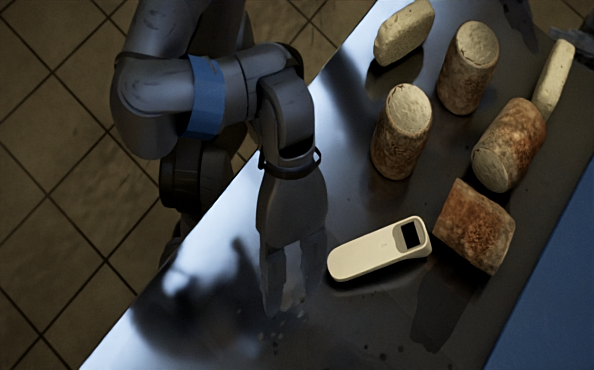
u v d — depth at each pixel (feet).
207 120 2.938
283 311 3.571
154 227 6.897
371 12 4.247
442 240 3.713
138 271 6.734
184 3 3.157
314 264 3.361
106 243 6.787
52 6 7.571
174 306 3.513
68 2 7.612
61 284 6.608
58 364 6.371
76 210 6.860
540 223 3.914
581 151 4.099
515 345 3.609
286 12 7.917
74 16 7.565
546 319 3.676
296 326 3.554
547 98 3.951
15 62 7.302
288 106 2.950
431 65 4.173
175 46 3.102
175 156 4.496
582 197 3.940
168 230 6.904
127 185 7.007
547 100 3.952
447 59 3.954
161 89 2.889
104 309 6.578
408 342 3.598
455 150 4.003
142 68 2.928
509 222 3.629
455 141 4.022
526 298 3.701
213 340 3.480
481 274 3.771
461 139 4.031
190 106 2.895
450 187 3.921
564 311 3.703
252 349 3.489
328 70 4.076
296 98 2.967
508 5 3.737
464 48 3.852
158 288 3.533
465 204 3.630
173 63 2.966
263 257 3.239
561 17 8.351
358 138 3.953
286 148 3.136
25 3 7.542
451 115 4.076
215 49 3.964
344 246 3.633
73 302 6.566
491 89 4.168
